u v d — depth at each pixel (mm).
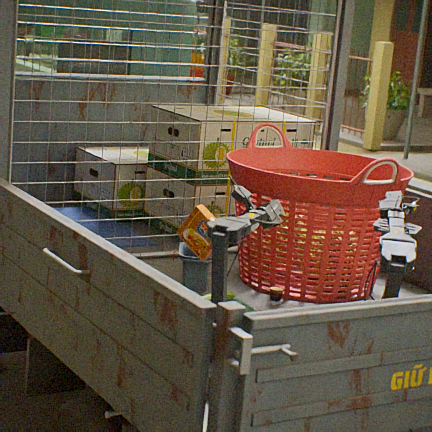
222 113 4632
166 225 4631
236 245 4572
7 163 3824
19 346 4409
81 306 3072
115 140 5214
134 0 3935
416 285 4195
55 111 5015
